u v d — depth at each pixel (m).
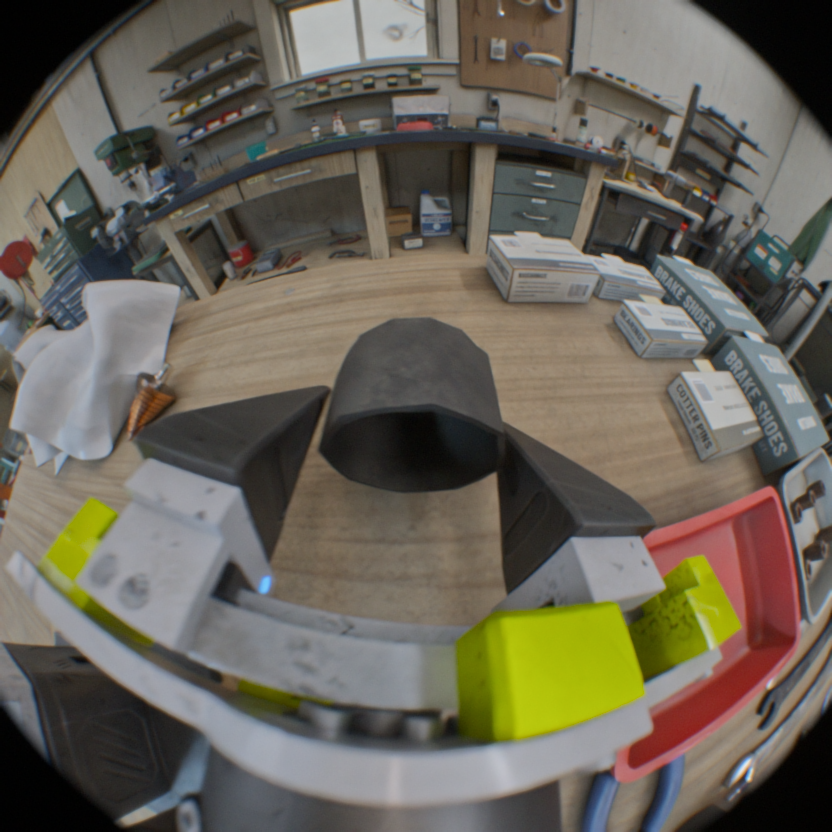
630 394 0.151
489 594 0.102
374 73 0.737
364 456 0.100
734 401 0.120
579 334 0.181
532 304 0.200
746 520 0.090
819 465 0.077
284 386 0.168
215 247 1.559
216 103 0.637
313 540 0.118
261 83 0.628
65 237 0.662
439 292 0.211
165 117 0.594
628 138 0.895
